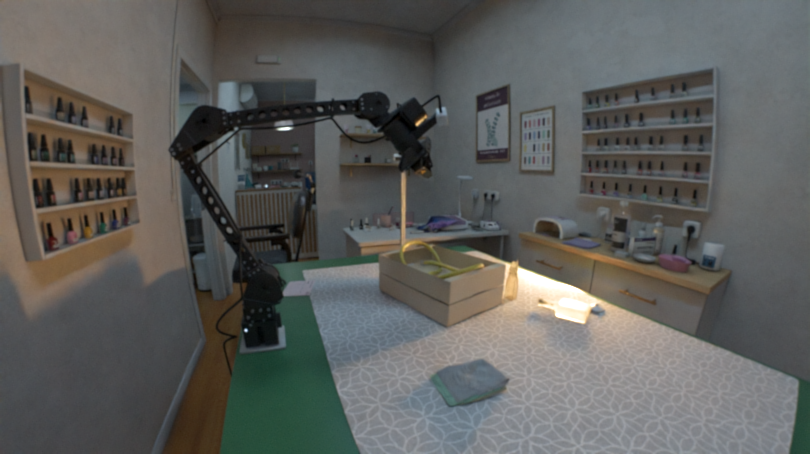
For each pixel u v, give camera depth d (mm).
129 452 724
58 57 522
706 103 850
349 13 2444
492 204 2434
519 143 2047
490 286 857
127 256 985
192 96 3895
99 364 698
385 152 3110
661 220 1134
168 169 1461
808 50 490
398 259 1077
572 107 1554
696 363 489
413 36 2921
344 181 3016
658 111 1064
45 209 494
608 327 712
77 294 648
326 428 428
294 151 5574
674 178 1012
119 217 928
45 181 528
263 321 643
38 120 452
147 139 1170
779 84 593
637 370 511
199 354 1704
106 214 835
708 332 853
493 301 883
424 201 3395
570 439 374
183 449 972
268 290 635
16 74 375
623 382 483
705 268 849
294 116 604
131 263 1014
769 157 669
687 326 766
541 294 980
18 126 402
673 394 417
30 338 446
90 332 685
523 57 1850
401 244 1537
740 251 799
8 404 350
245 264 626
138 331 999
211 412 1230
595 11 1240
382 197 3202
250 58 2395
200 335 1810
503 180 2270
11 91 378
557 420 419
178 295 1523
